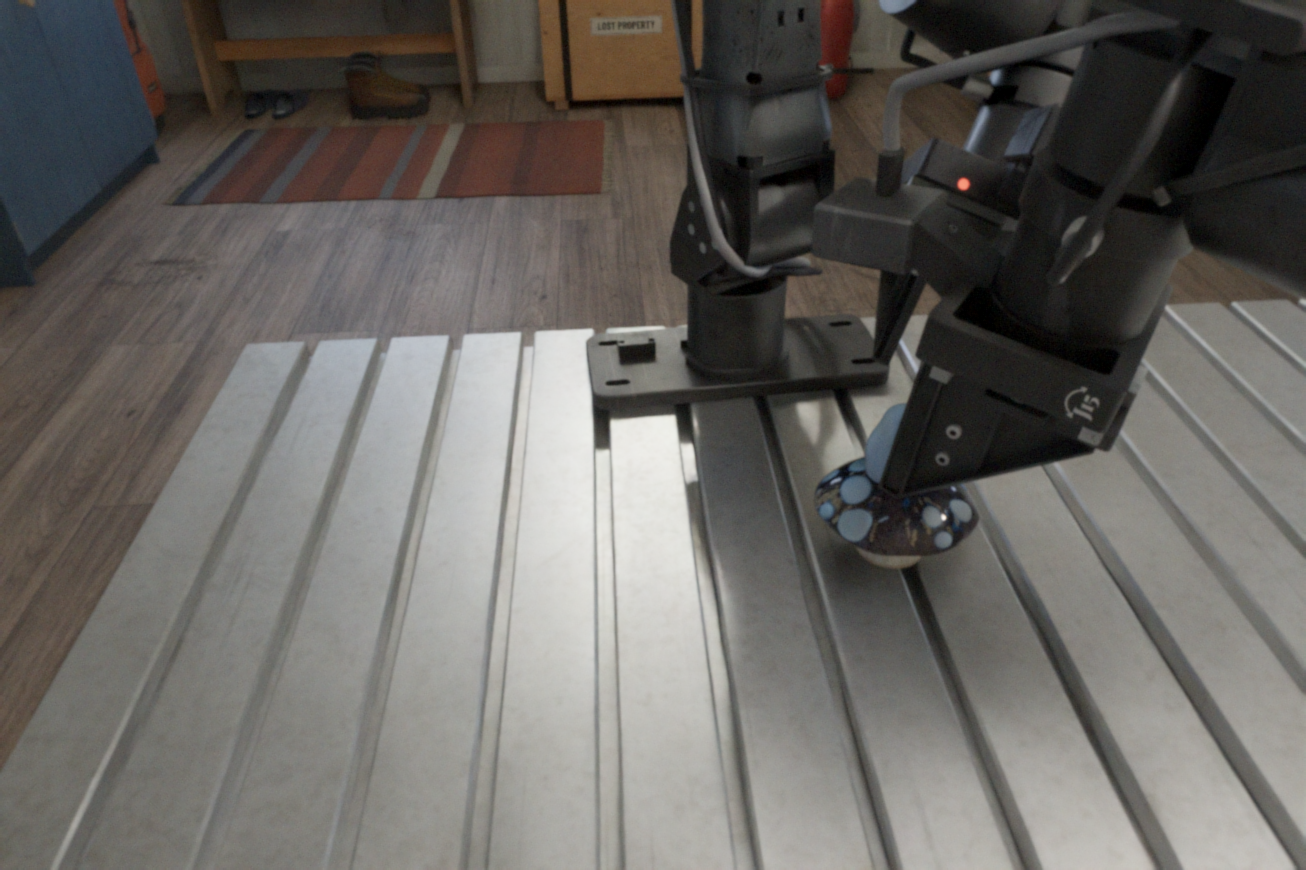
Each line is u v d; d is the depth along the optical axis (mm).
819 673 404
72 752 379
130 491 1749
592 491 507
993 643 416
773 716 387
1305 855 338
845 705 405
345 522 490
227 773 373
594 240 2609
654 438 545
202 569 469
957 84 467
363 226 2716
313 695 400
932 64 468
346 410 574
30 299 2384
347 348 634
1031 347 346
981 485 505
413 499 506
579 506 497
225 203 2876
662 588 447
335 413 571
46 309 2339
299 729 386
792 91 473
